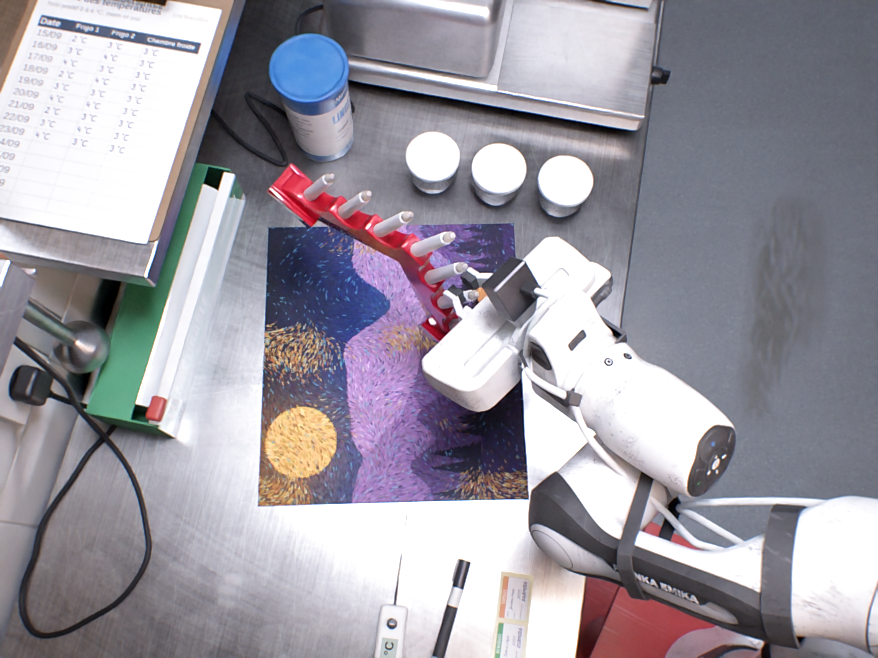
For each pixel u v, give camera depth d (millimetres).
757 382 1981
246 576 1022
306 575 1024
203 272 1054
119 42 911
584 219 1170
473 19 1039
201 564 1026
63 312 1024
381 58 1152
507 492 1054
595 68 1168
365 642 1002
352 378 1094
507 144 1203
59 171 864
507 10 1199
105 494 1049
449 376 772
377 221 856
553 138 1207
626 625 1178
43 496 1061
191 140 884
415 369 1099
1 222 851
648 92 1168
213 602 1013
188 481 1055
